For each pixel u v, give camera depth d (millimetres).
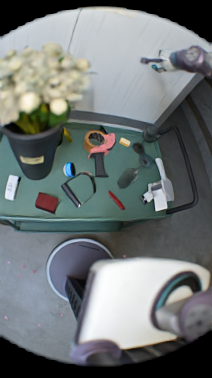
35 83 225
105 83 607
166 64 312
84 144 730
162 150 2003
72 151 729
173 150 2075
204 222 1833
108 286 217
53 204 577
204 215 1871
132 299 218
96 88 632
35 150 410
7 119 243
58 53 240
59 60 243
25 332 868
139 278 234
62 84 259
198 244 1693
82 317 215
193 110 2320
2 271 1057
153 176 811
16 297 1006
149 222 1602
